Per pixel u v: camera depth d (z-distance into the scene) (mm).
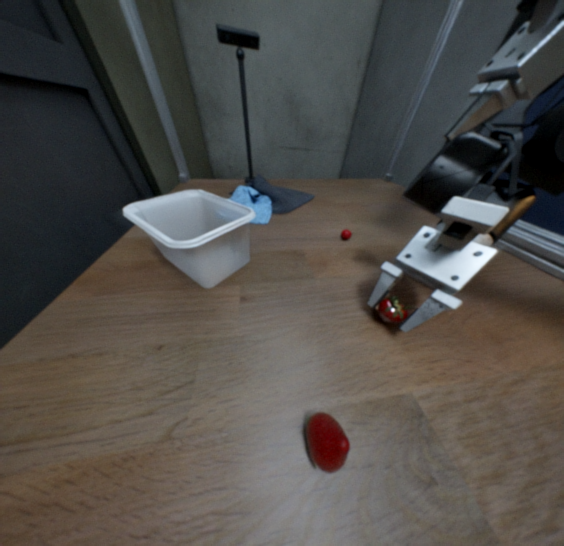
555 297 287
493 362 203
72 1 398
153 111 781
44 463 133
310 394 173
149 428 150
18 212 297
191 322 229
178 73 1095
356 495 127
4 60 284
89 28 489
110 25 567
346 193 673
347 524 118
